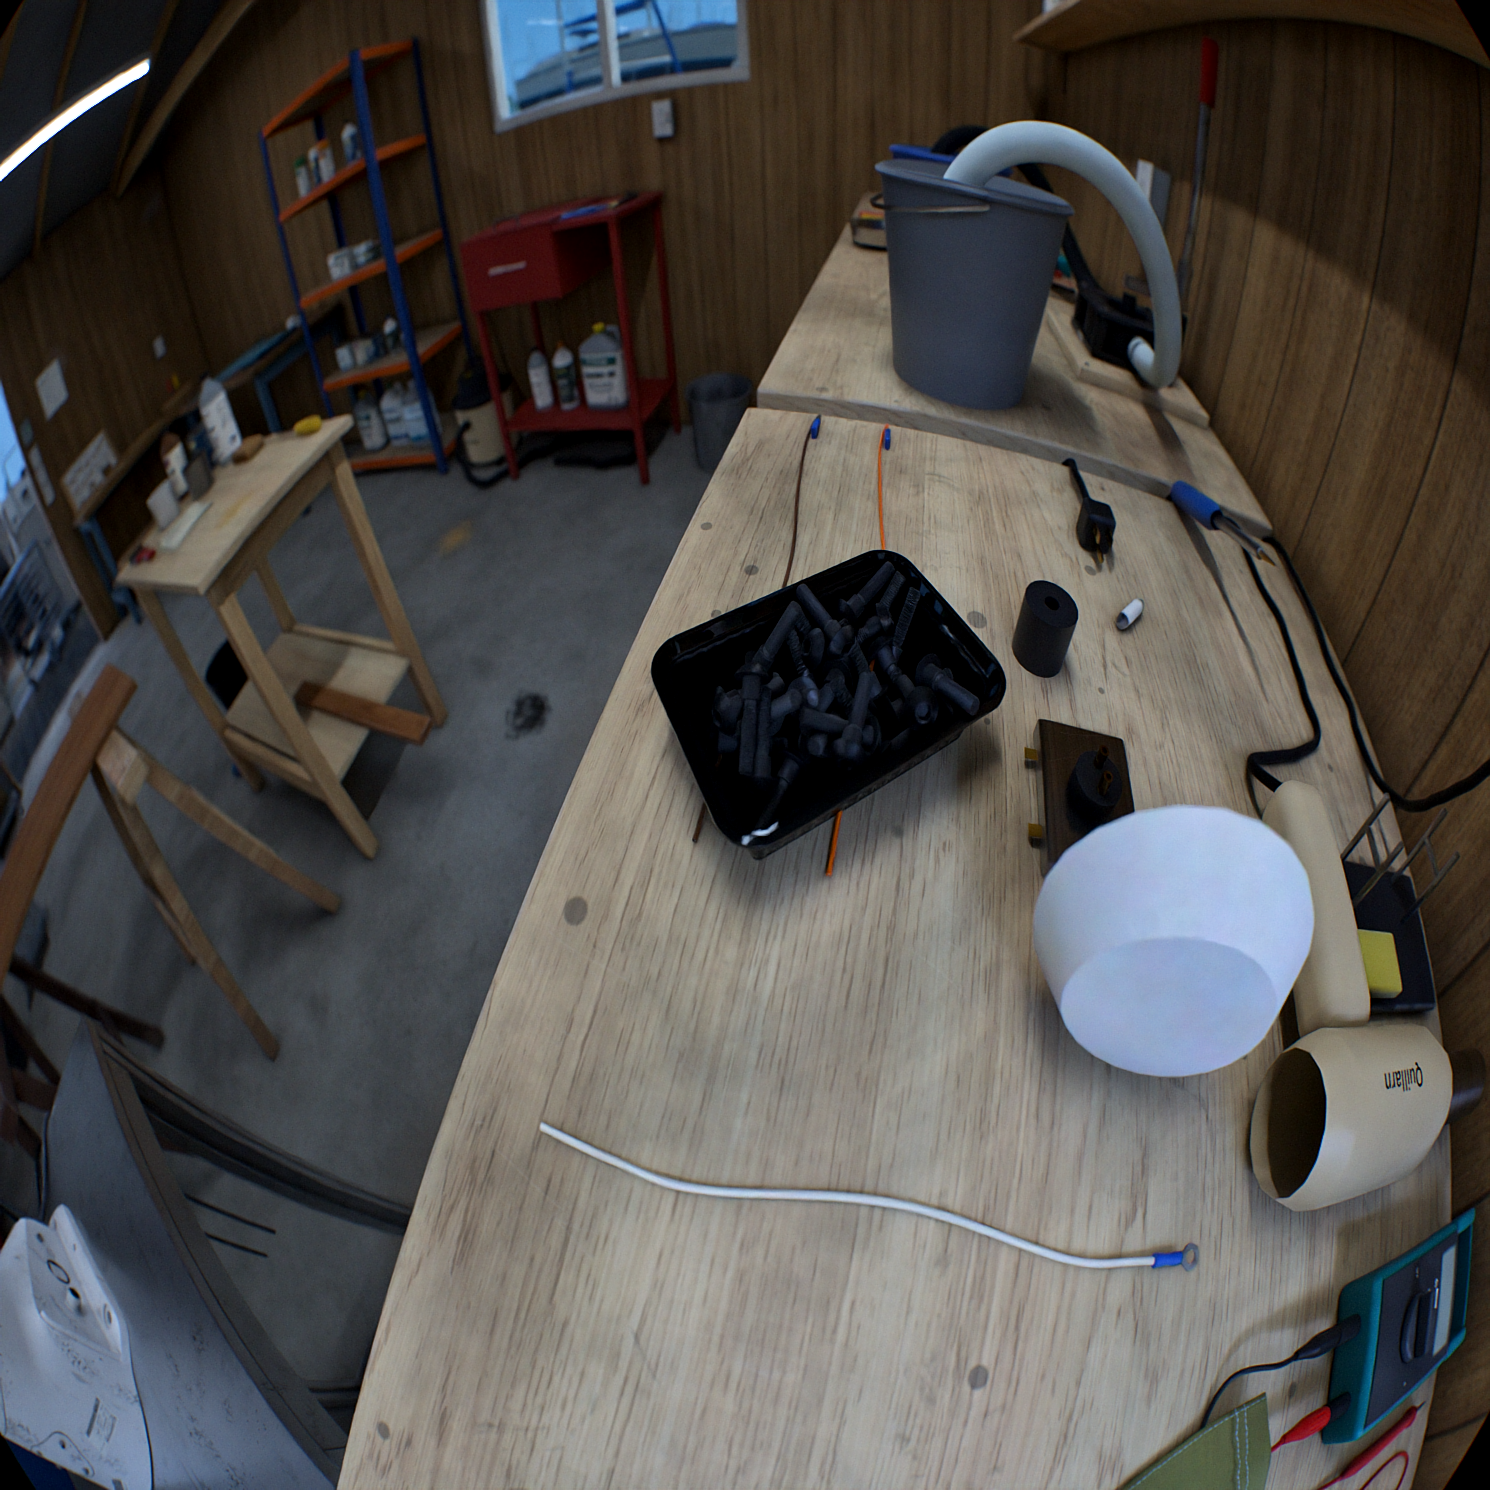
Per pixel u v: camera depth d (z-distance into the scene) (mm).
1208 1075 193
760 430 527
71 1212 139
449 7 1371
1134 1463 105
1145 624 361
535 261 1733
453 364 2599
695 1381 157
